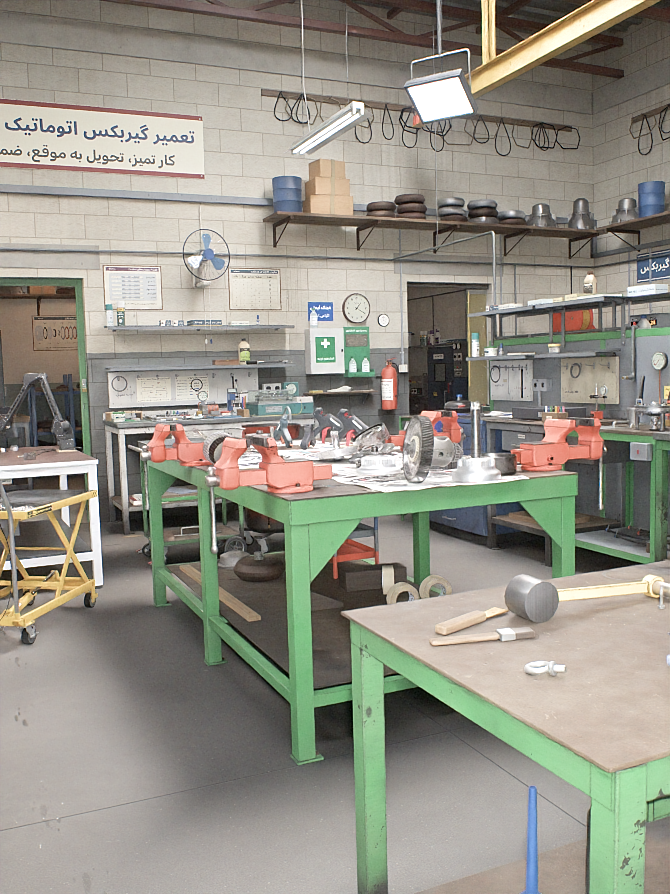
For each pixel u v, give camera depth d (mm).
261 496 2811
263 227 7667
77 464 4864
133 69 7090
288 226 7765
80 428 10795
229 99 7448
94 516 4937
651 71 8256
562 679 1170
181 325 7236
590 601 1554
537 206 8514
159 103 7201
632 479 5346
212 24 7333
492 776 2552
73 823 2336
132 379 7259
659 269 8371
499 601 1573
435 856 2134
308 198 7506
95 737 2905
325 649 3115
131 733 2933
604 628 1391
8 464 4773
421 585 3637
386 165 8124
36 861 2149
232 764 2681
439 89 4545
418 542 3998
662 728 999
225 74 7416
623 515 5432
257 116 7564
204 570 3575
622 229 8482
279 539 6329
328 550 2656
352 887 2013
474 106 4590
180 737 2892
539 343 6163
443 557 5571
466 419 5952
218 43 7348
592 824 952
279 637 3271
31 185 6787
